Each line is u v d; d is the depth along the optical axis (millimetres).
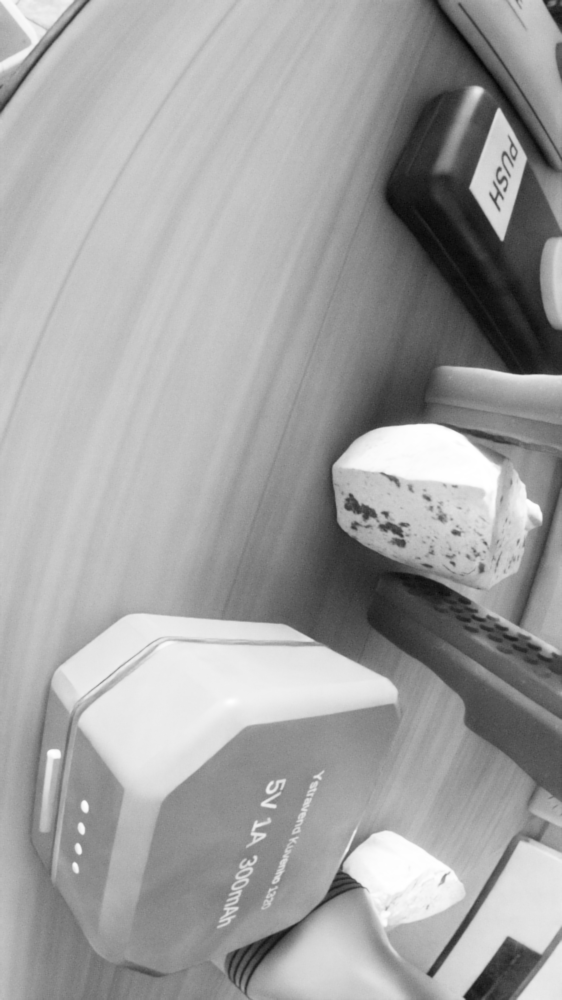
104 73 54
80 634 73
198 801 53
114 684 62
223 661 67
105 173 60
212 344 78
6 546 63
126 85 57
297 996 77
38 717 69
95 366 67
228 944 64
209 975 113
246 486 89
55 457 65
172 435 77
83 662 68
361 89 86
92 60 52
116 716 58
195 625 79
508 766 249
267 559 96
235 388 83
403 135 97
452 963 417
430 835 195
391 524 97
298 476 97
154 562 79
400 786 158
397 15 87
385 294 103
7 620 64
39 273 58
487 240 96
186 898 55
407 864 135
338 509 104
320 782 69
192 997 110
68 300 62
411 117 97
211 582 88
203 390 79
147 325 70
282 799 64
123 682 63
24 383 60
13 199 53
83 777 56
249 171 75
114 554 74
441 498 82
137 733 55
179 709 57
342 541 109
